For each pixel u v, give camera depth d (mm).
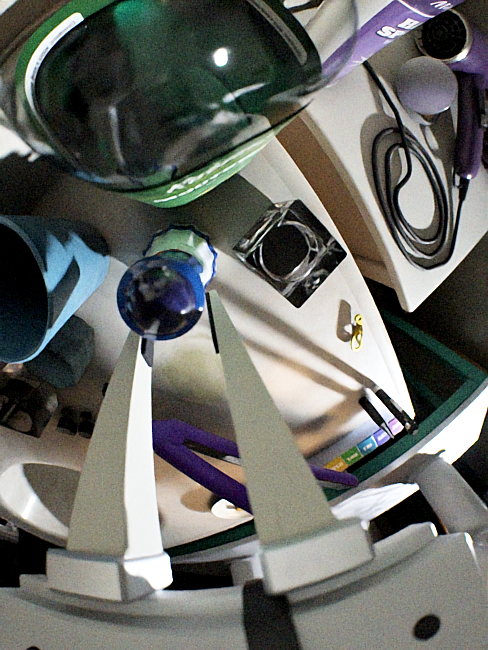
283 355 228
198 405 237
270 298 202
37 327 117
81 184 139
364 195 195
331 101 153
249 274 191
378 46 77
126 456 57
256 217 173
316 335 225
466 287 590
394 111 153
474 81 101
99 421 66
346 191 242
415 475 395
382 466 381
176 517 341
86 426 207
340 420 288
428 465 388
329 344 232
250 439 59
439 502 322
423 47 110
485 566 136
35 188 125
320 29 81
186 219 166
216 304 107
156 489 293
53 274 83
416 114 152
